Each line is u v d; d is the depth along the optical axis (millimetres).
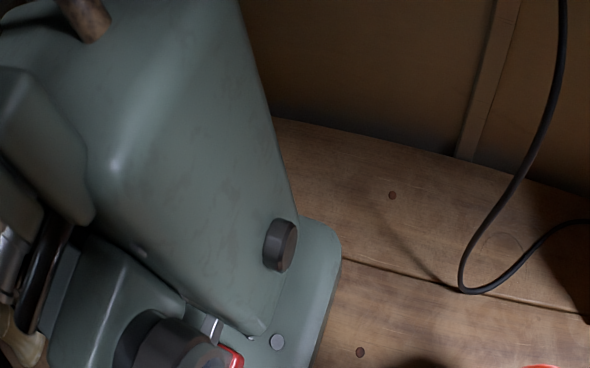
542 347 233
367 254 304
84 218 90
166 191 105
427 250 295
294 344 238
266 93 385
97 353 119
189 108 108
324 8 271
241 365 212
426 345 261
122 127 90
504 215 292
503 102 267
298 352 236
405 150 340
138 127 91
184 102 104
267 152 174
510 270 266
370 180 334
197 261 133
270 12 293
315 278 256
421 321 270
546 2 178
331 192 335
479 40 233
